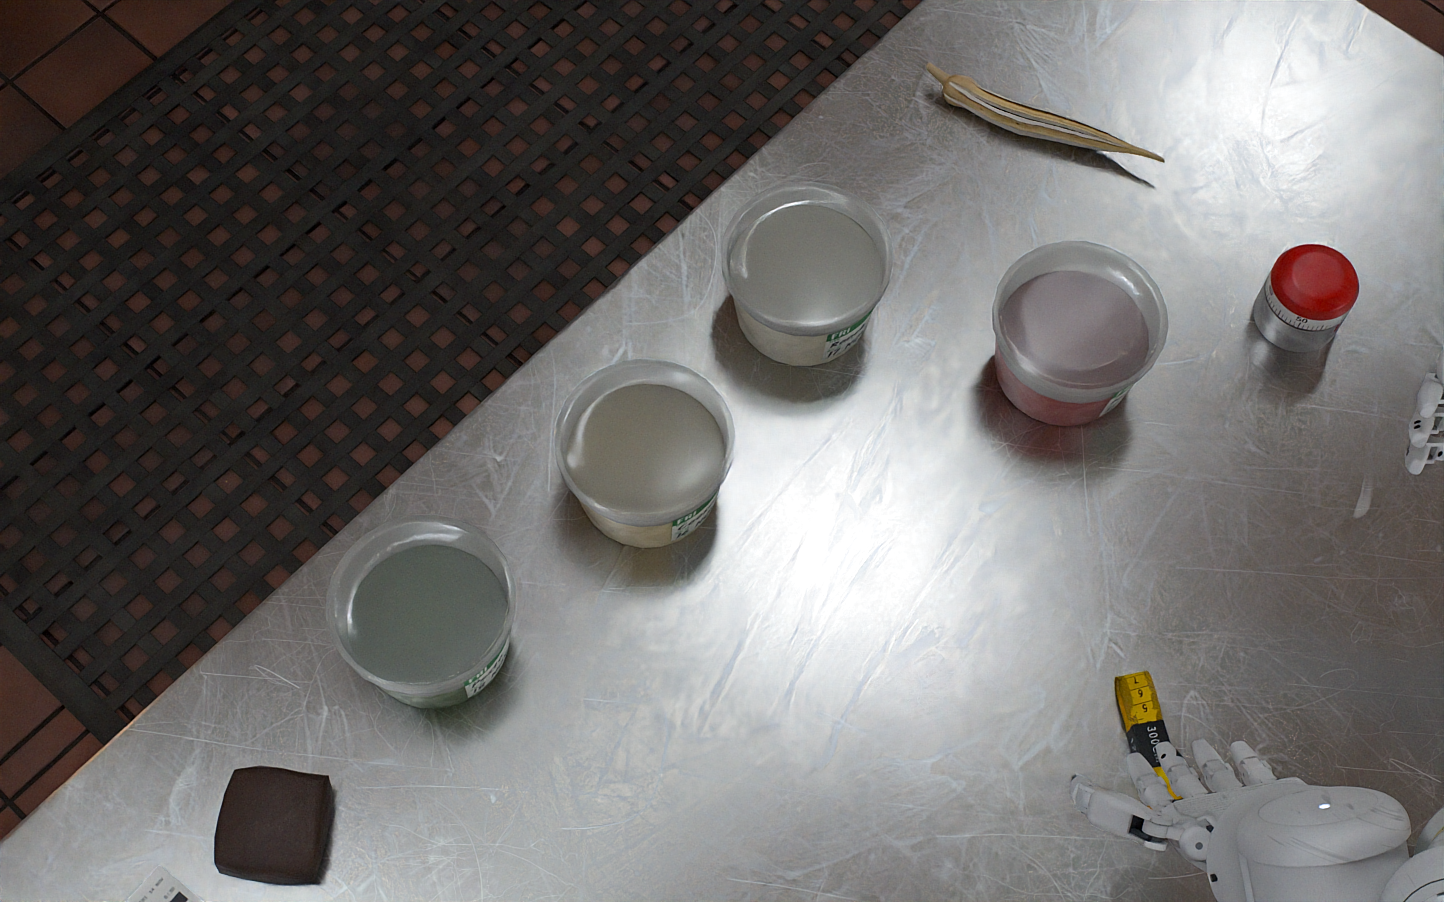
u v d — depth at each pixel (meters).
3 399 2.335
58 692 2.177
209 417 2.338
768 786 1.223
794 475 1.319
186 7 2.602
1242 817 0.887
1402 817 0.852
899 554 1.294
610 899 1.191
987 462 1.325
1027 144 1.440
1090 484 1.319
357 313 2.396
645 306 1.375
